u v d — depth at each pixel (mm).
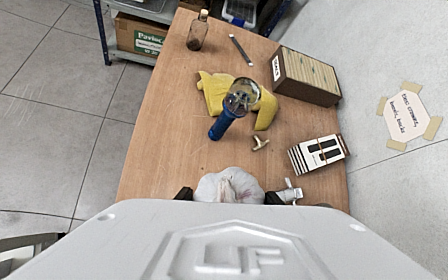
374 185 436
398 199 375
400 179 381
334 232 58
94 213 980
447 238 292
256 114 475
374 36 506
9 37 1131
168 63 440
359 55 551
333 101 549
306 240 53
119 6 926
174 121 395
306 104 554
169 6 1045
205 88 429
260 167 426
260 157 435
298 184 446
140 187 328
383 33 479
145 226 56
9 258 654
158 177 346
